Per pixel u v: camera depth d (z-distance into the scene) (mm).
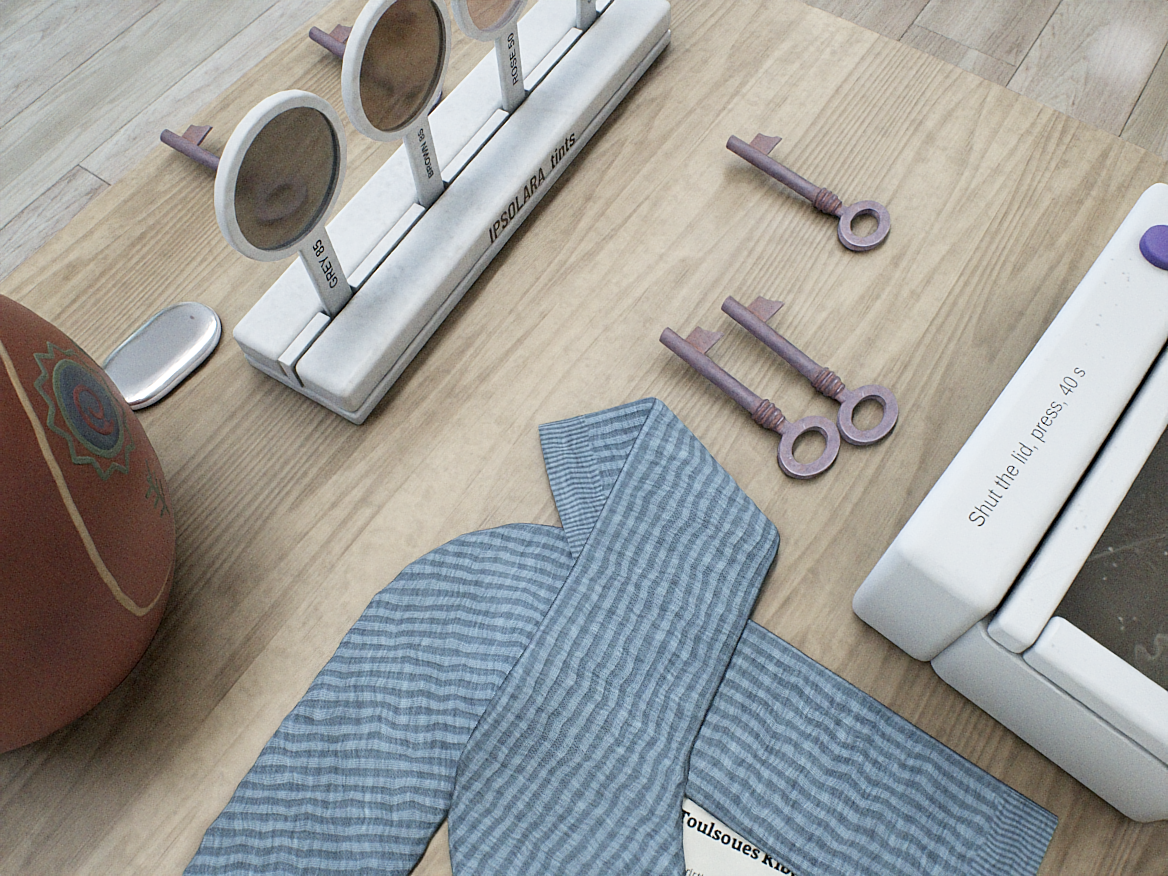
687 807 290
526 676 293
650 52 444
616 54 419
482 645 308
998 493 265
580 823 285
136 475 266
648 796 287
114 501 252
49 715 259
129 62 1577
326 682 307
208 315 378
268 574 330
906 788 288
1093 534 261
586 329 377
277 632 320
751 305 368
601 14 436
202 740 302
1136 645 293
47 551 228
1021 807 284
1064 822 285
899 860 277
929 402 358
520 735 288
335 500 343
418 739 298
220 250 401
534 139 394
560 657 300
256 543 336
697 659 305
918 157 419
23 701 241
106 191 420
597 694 298
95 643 255
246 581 329
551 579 321
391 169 388
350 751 297
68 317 386
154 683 311
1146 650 292
